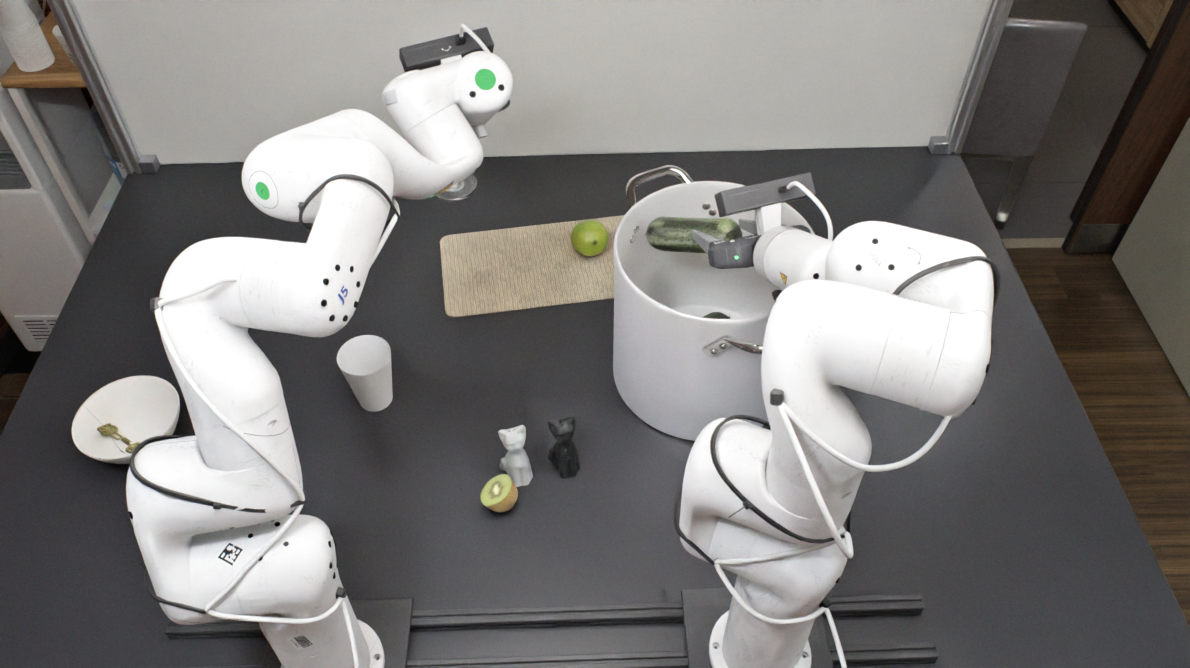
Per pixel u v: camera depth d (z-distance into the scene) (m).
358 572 1.282
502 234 1.745
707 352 1.268
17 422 1.458
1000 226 2.999
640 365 1.364
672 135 1.887
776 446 0.806
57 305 2.513
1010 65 2.570
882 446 1.420
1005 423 1.449
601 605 1.227
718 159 1.900
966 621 1.231
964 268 0.808
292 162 0.874
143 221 1.779
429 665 1.174
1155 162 2.662
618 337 1.402
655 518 1.338
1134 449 2.430
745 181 1.852
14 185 2.218
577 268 1.682
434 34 1.706
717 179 1.857
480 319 1.602
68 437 1.438
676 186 1.413
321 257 0.829
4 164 2.242
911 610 1.226
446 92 1.116
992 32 1.714
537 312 1.613
